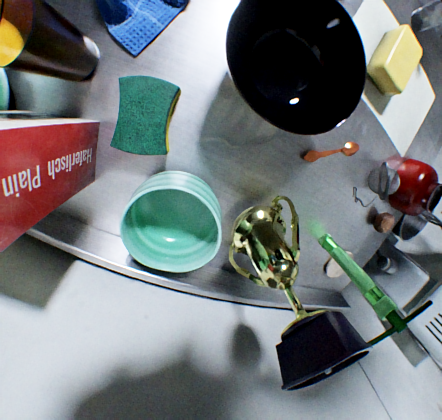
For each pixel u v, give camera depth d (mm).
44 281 175
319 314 114
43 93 154
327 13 112
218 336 247
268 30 147
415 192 245
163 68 174
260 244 202
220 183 251
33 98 152
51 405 82
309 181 268
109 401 112
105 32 139
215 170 242
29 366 95
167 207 246
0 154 68
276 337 287
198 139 220
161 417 120
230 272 324
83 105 175
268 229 218
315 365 87
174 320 240
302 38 152
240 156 237
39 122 103
